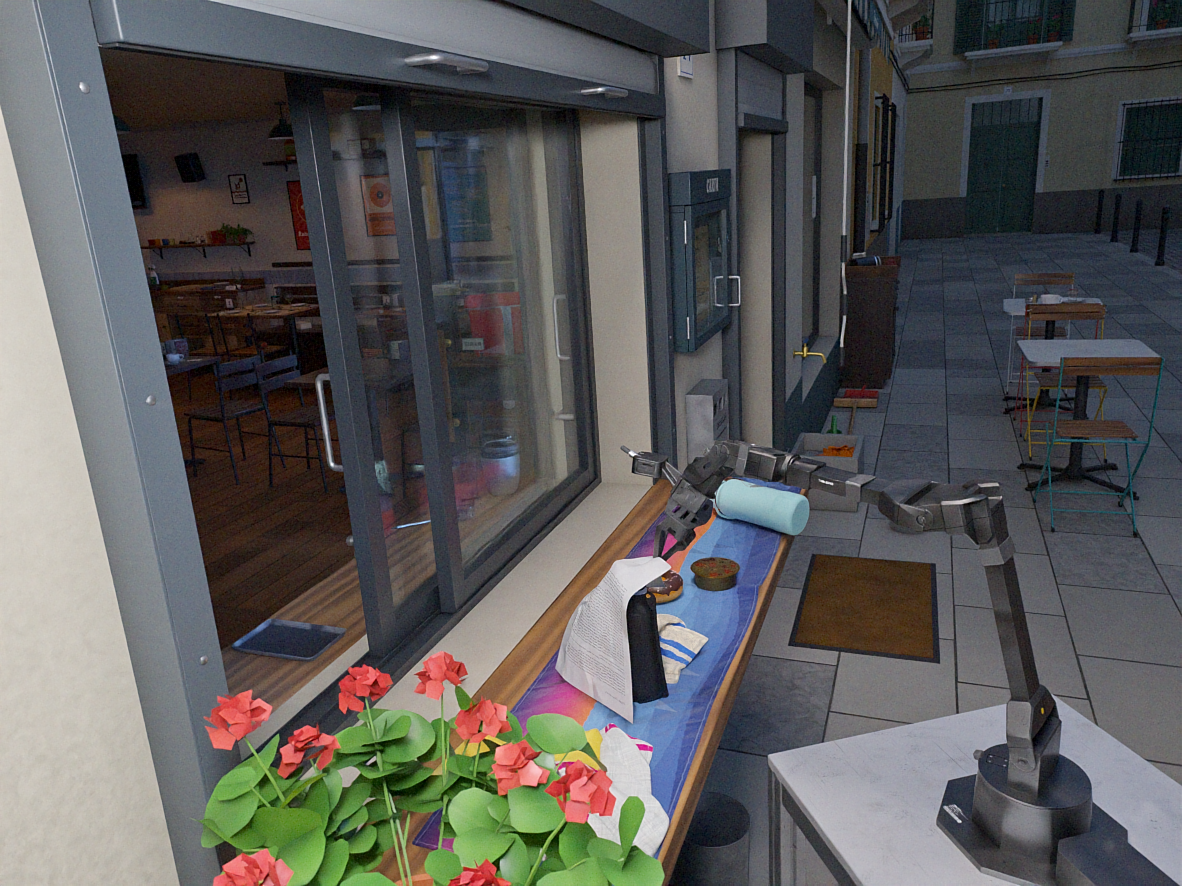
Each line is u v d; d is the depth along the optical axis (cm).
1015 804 107.5
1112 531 436.4
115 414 75.6
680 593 176.6
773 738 295.9
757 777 277.7
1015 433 594.2
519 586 187.4
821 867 241.4
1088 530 439.2
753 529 208.5
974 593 384.0
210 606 85.0
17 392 72.5
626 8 156.4
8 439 72.0
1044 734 109.4
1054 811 105.8
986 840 111.3
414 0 115.2
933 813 117.5
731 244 305.7
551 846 85.6
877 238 1145.6
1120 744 128.9
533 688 149.4
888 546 435.2
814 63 512.0
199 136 955.1
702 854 224.7
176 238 1004.3
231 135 940.8
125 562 80.3
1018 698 108.2
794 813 124.6
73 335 74.6
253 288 960.3
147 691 84.2
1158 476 503.1
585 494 236.0
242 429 736.6
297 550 478.4
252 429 734.6
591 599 142.7
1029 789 107.7
